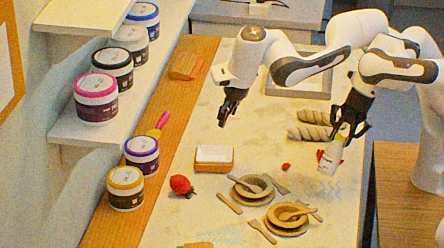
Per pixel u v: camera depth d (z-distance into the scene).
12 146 1.891
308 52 3.314
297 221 2.446
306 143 2.843
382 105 4.695
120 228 2.475
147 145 2.663
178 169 2.719
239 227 2.478
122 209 2.529
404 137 4.429
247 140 2.858
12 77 1.819
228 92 2.477
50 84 2.086
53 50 2.056
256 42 2.335
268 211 2.484
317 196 2.602
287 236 2.445
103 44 2.480
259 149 2.813
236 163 2.746
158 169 2.710
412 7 5.752
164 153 2.794
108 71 2.189
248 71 2.405
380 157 3.094
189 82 3.183
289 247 2.405
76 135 2.084
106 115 2.106
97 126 2.118
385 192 2.920
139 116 2.973
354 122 2.501
